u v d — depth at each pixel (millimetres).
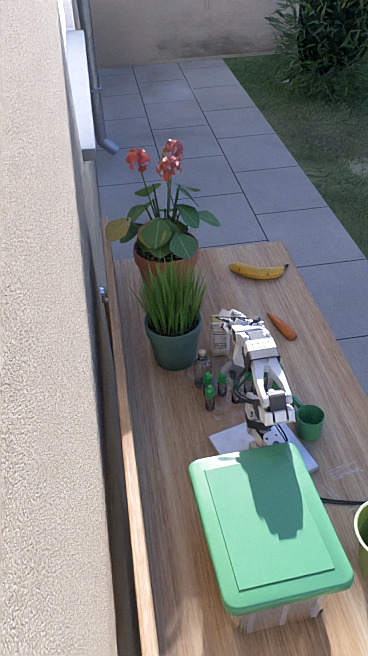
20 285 450
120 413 1082
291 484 956
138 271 1698
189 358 1361
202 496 946
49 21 1181
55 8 1471
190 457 1184
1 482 314
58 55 1337
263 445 1109
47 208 705
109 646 761
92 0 5583
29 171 587
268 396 991
